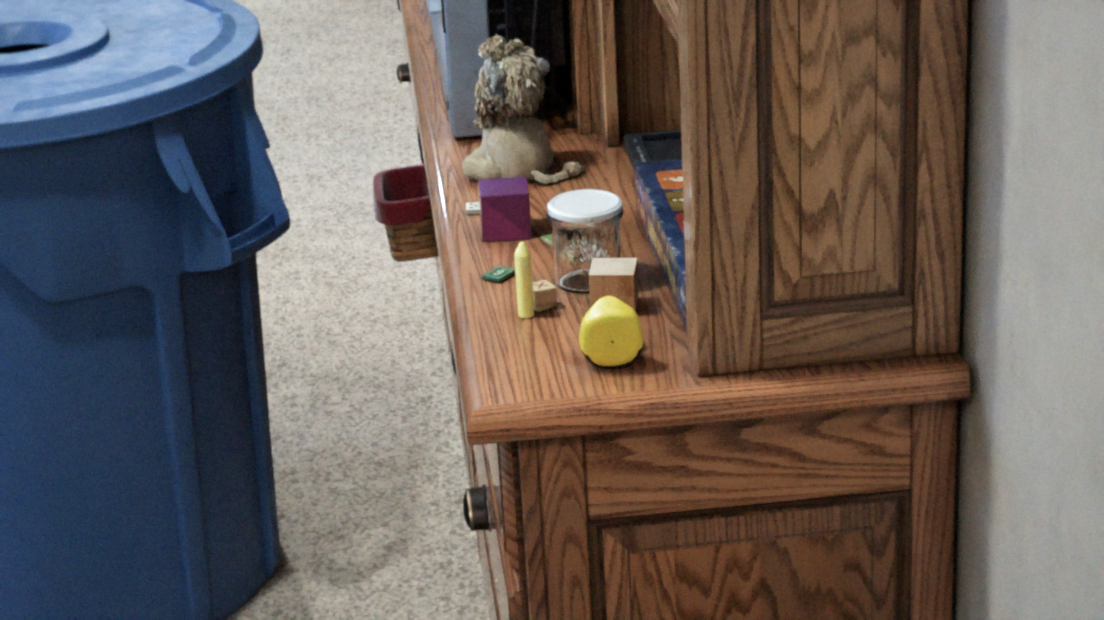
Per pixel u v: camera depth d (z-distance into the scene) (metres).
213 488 3.173
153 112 2.863
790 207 2.210
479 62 2.958
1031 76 1.993
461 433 3.597
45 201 2.848
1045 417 2.044
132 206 2.906
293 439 3.818
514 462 2.323
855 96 2.166
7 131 2.781
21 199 2.839
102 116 2.819
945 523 2.371
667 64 2.951
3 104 2.842
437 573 3.369
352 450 3.768
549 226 2.687
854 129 2.180
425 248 3.481
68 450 3.018
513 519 2.353
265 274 4.527
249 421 3.229
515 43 2.795
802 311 2.255
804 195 2.202
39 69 2.977
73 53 3.004
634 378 2.275
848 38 2.141
